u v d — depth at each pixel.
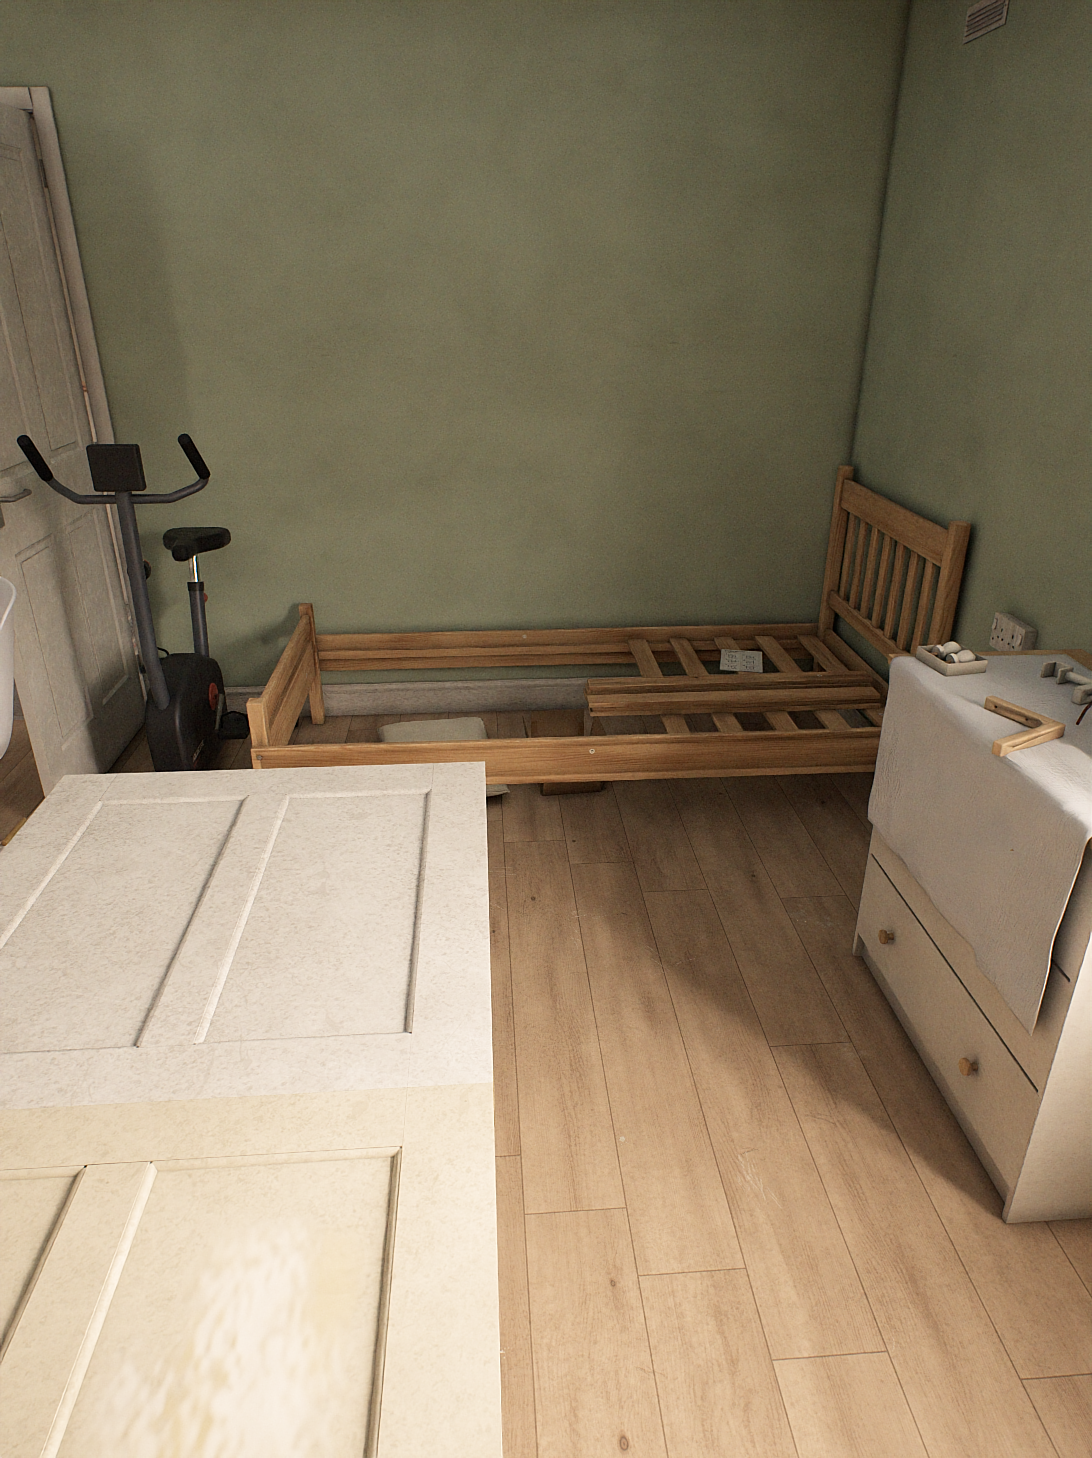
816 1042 2.136
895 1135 1.903
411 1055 1.109
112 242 3.024
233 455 3.324
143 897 1.404
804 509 3.559
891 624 3.082
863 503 3.255
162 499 2.586
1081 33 2.109
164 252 3.047
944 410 2.780
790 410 3.402
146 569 2.672
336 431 3.316
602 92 2.953
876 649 3.315
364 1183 0.958
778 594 3.693
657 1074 2.049
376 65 2.880
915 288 2.939
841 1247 1.681
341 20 2.827
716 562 3.620
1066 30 2.161
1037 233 2.296
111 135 2.904
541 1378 1.479
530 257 3.132
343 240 3.070
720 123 3.012
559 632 3.636
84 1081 1.072
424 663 3.648
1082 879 1.467
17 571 2.700
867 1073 2.052
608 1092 2.003
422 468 3.391
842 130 3.046
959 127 2.646
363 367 3.235
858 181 3.111
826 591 3.602
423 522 3.472
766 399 3.380
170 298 3.103
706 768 2.839
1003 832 1.644
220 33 2.818
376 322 3.180
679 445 3.425
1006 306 2.440
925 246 2.866
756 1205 1.758
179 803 1.658
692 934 2.490
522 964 2.379
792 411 3.404
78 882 1.439
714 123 3.011
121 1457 0.734
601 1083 2.025
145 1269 0.874
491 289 3.164
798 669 3.377
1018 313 2.387
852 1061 2.084
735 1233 1.706
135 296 3.093
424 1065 1.095
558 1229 1.712
